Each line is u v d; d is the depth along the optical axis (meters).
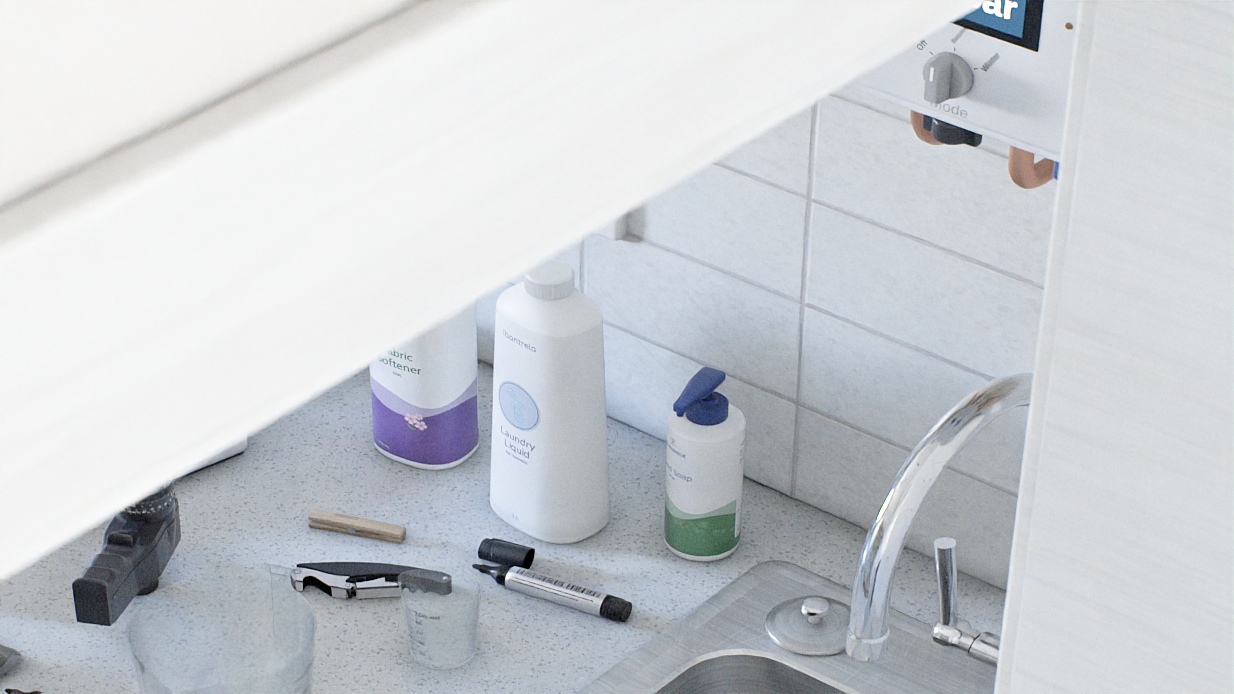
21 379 0.555
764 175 2.277
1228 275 1.134
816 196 2.255
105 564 2.265
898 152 2.183
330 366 0.642
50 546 0.599
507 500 2.397
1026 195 2.131
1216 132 1.104
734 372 2.408
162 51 0.564
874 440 2.350
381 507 2.432
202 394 0.596
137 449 0.588
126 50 0.556
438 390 2.417
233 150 0.571
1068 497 1.243
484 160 0.632
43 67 0.542
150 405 0.585
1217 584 1.217
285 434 2.511
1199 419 1.178
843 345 2.318
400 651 2.289
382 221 0.615
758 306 2.353
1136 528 1.228
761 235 2.311
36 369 0.557
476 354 2.434
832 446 2.382
